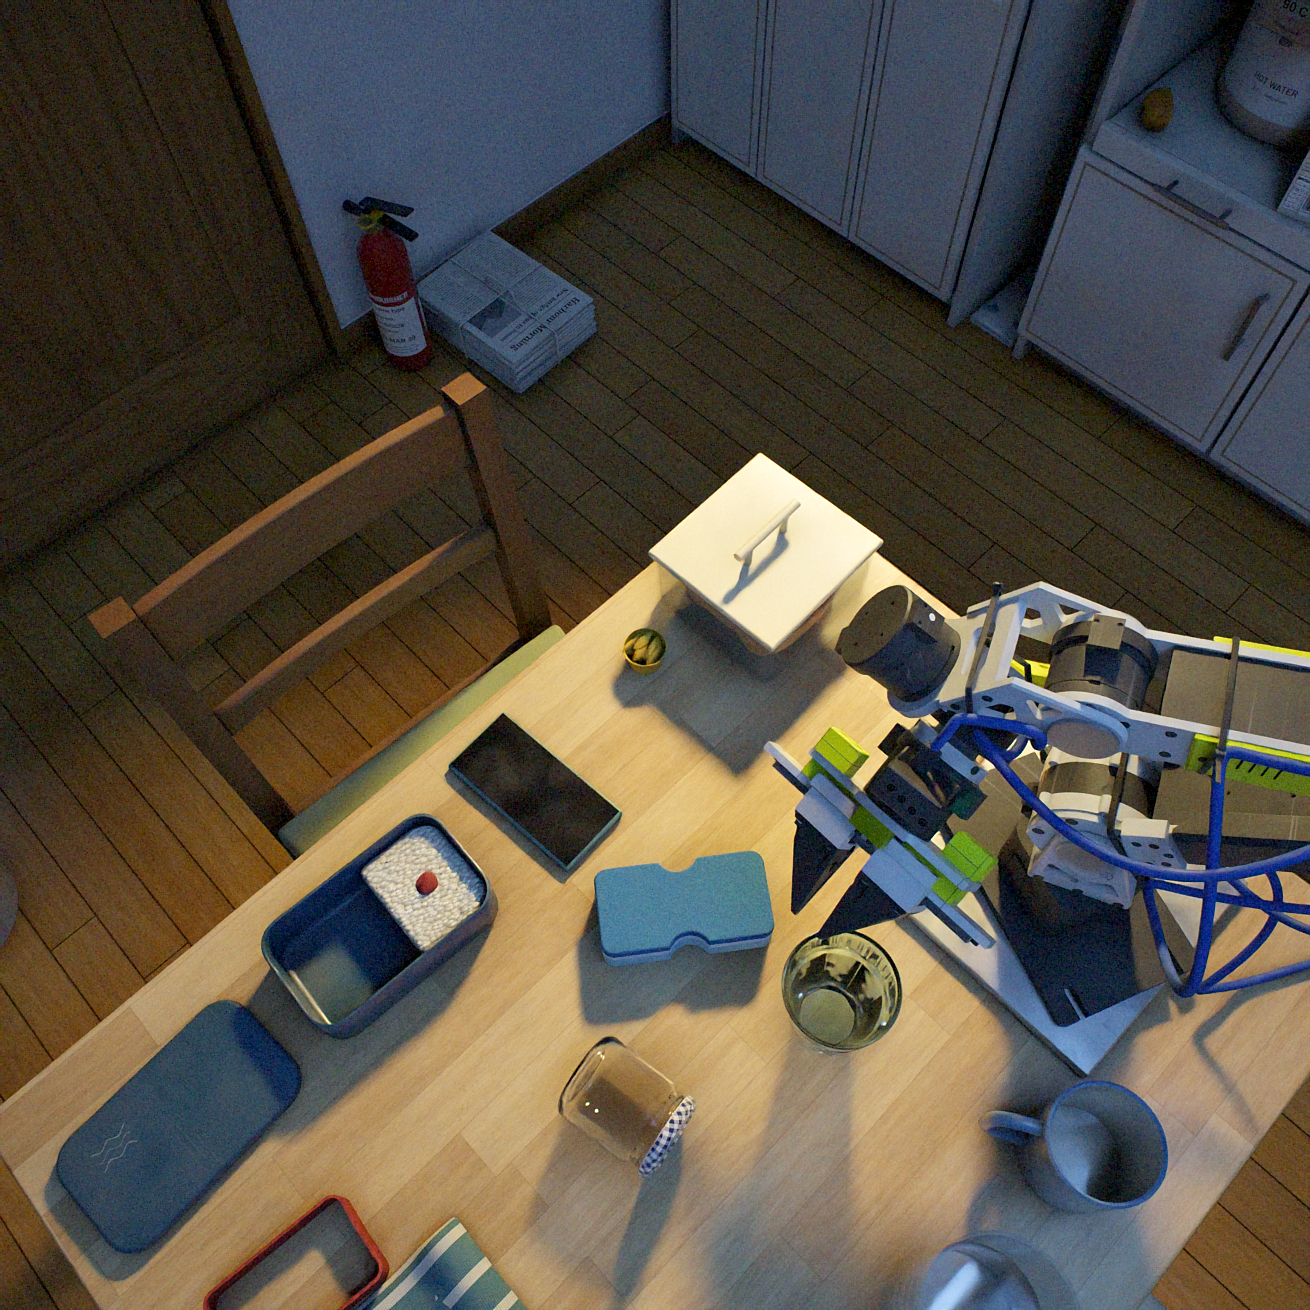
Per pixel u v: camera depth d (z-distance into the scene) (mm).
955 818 972
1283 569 1927
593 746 1035
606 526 2004
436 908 928
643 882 937
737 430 2097
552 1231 850
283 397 2157
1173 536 1964
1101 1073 893
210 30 1651
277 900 975
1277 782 653
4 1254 1487
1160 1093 885
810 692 1055
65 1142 877
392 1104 895
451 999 932
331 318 2105
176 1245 852
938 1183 859
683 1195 860
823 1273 833
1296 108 1612
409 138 1987
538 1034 918
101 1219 850
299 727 1835
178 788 1791
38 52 1499
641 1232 849
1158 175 1693
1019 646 1872
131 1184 861
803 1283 830
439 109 1994
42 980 1654
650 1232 849
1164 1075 891
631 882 937
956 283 2137
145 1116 883
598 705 1054
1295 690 652
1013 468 2040
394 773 1299
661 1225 851
